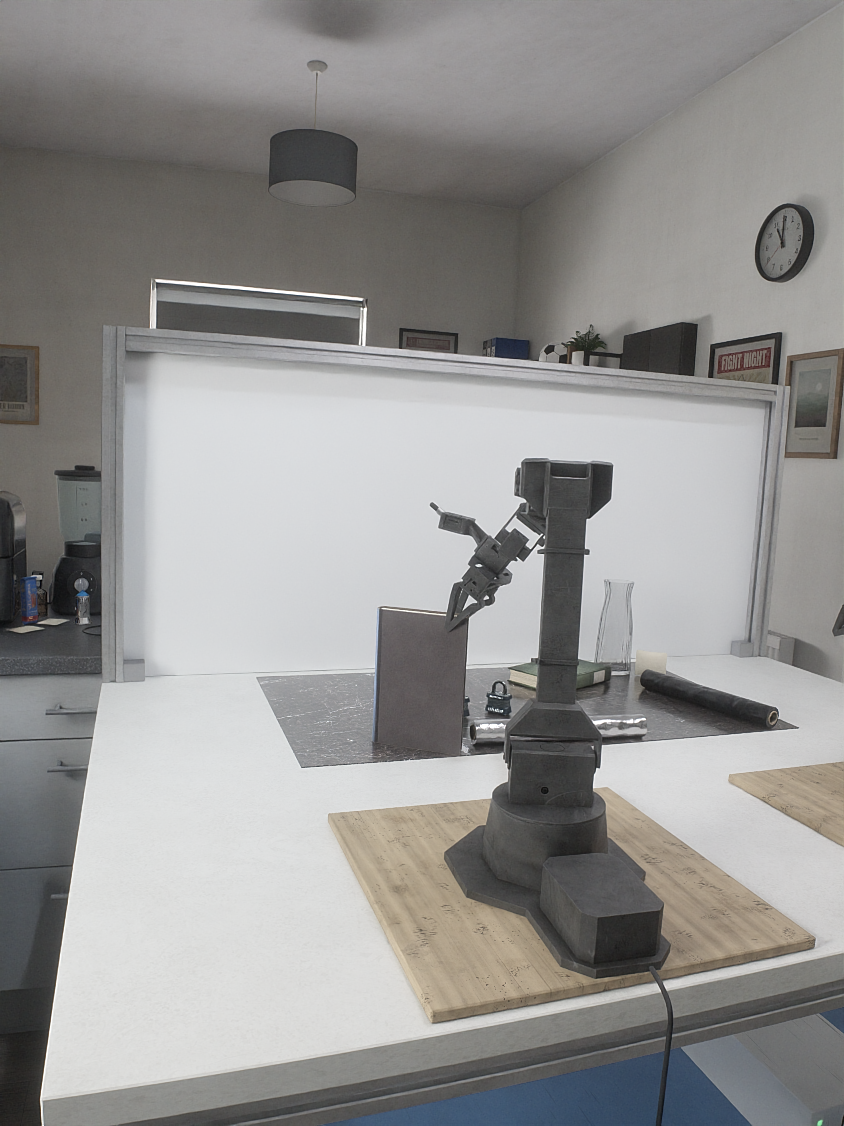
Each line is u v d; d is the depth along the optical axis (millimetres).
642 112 4113
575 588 882
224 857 938
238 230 5356
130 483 1606
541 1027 692
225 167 5231
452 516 1263
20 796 1749
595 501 895
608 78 3762
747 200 3531
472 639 1879
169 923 798
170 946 760
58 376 5165
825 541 3106
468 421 1808
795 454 3235
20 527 2029
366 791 1146
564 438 1886
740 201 3576
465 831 1008
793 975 778
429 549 1818
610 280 4669
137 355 1579
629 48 3467
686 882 902
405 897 848
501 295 5917
